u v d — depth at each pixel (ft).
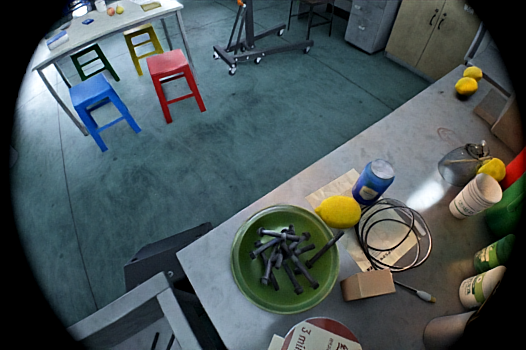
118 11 5.074
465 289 1.343
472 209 1.553
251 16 6.958
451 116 2.440
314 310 1.392
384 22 7.361
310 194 1.871
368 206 1.788
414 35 6.999
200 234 3.260
